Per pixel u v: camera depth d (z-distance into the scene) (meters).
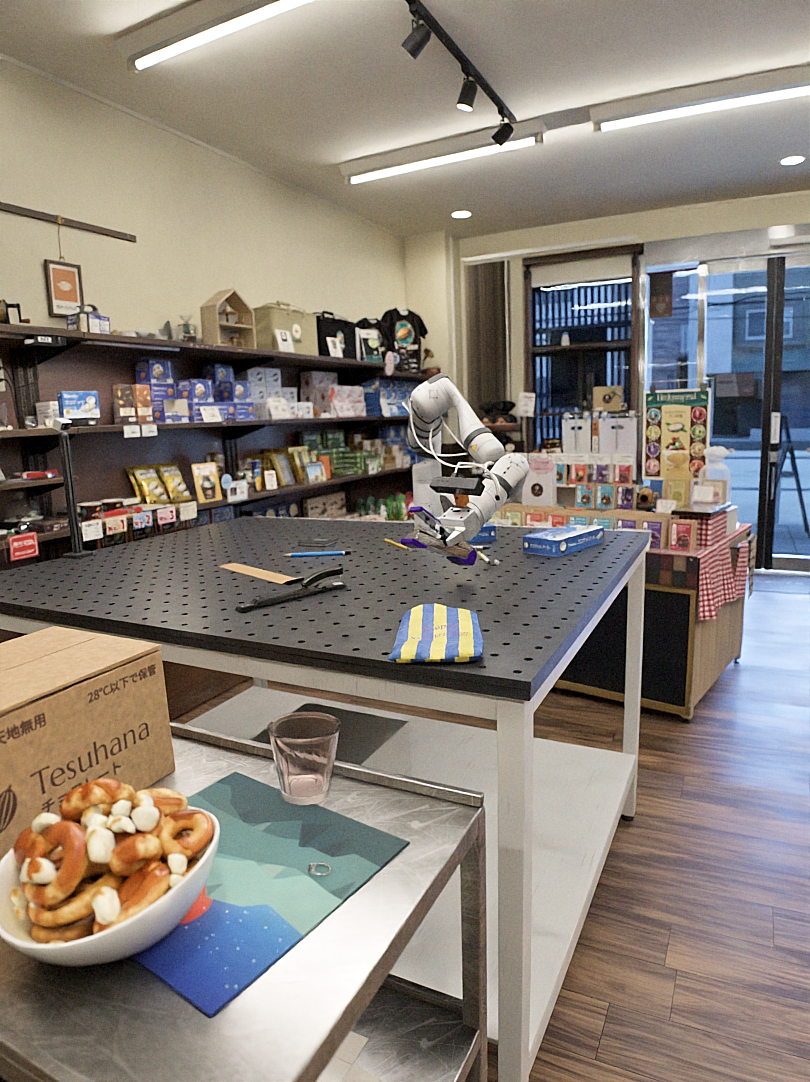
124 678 0.817
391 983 0.903
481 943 0.811
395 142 3.551
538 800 1.791
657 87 2.977
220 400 3.438
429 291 5.491
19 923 0.577
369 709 2.417
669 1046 1.282
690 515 2.607
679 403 3.169
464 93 2.731
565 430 3.582
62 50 2.450
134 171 3.054
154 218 3.182
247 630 1.149
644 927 1.611
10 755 0.684
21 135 2.542
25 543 2.309
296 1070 0.460
